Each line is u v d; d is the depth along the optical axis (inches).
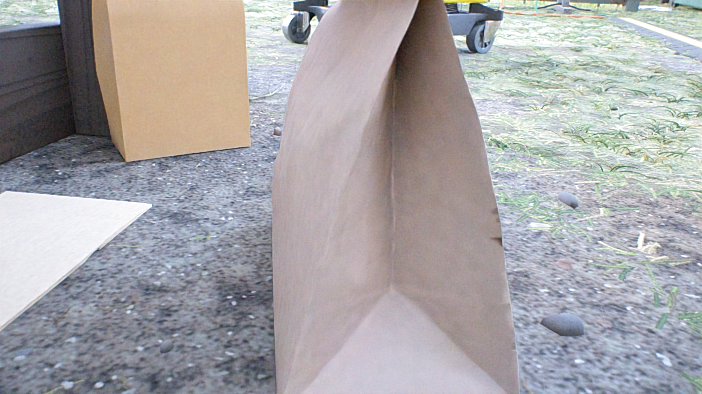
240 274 14.83
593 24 85.19
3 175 20.87
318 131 9.92
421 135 9.77
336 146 9.27
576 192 21.08
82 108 25.27
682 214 19.46
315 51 14.83
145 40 21.53
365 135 8.54
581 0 119.07
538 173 22.91
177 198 19.38
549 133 28.57
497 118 31.10
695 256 16.58
